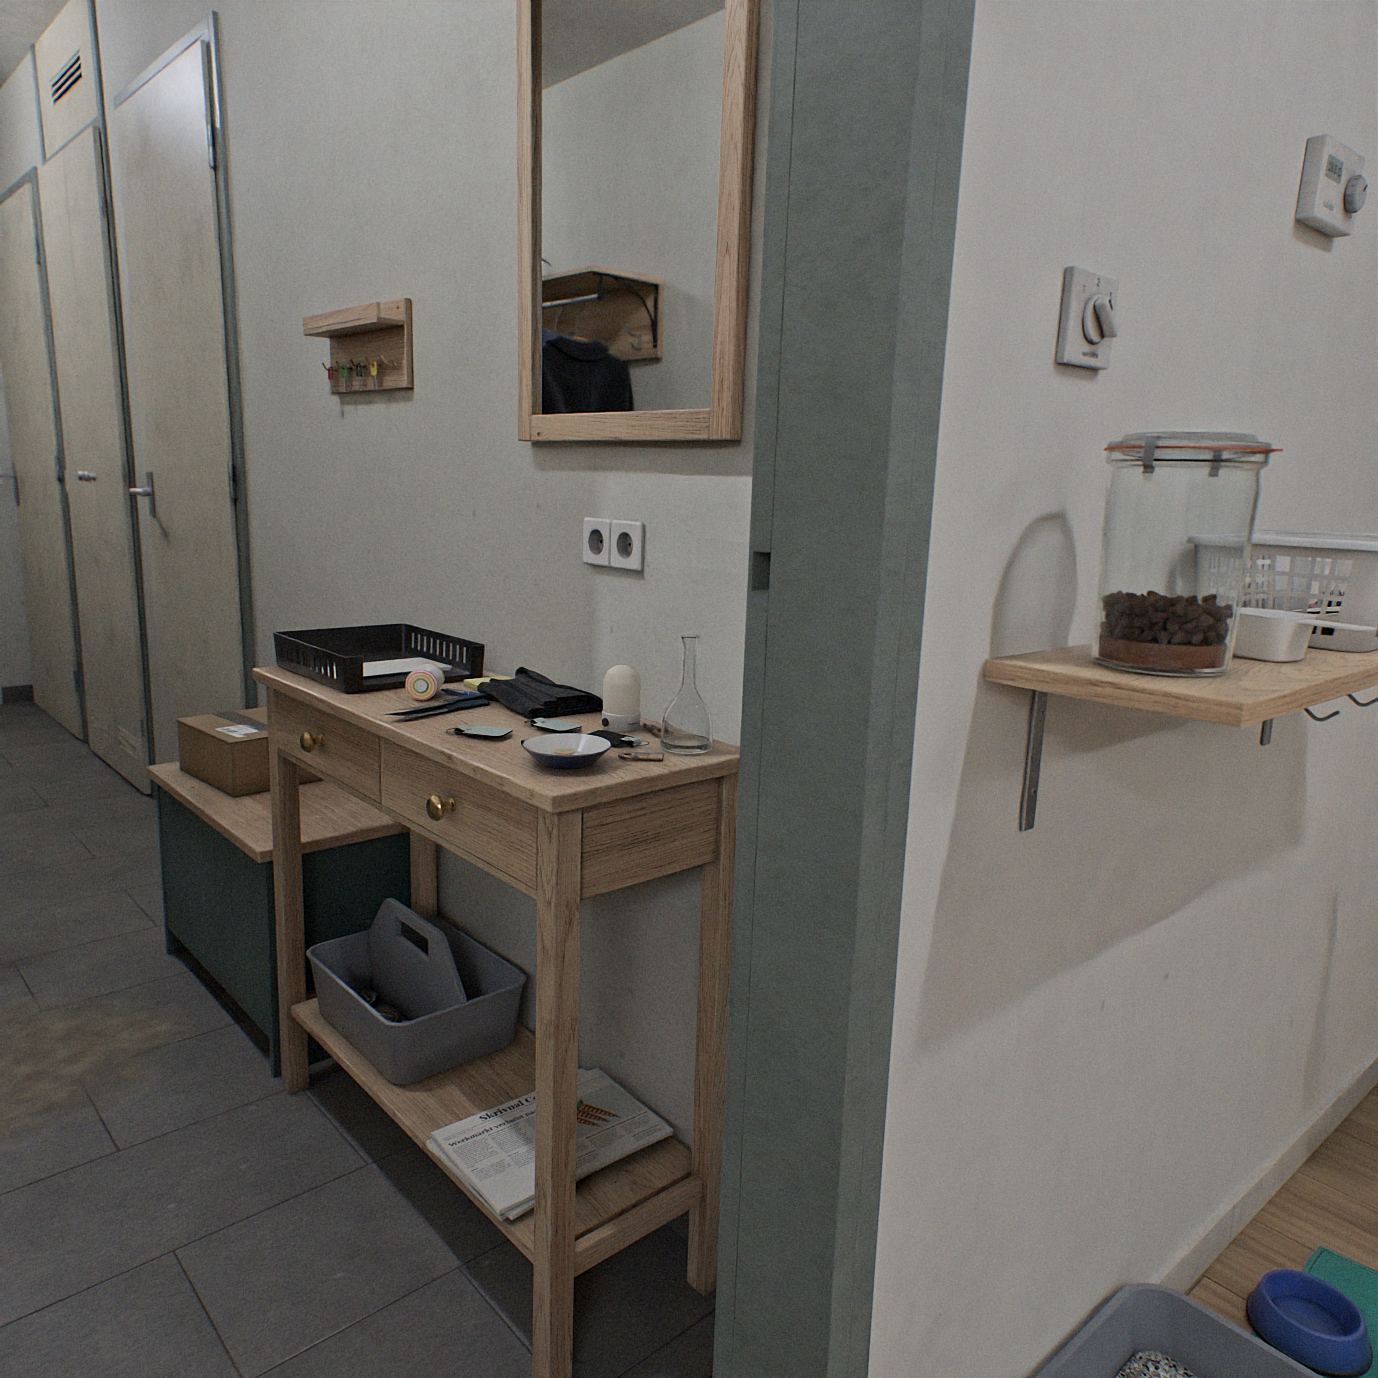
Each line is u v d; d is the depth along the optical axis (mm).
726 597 1404
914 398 789
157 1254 1558
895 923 891
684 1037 1574
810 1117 917
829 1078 895
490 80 1688
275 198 2360
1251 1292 1544
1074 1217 1272
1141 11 924
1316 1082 1878
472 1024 1733
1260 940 1559
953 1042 1013
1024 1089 1130
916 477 807
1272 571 1076
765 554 907
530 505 1733
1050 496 964
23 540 4729
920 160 748
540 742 1305
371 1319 1449
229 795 2208
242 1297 1482
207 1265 1539
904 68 737
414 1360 1386
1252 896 1505
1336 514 1466
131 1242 1580
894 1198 987
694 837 1349
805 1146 926
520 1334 1431
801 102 808
